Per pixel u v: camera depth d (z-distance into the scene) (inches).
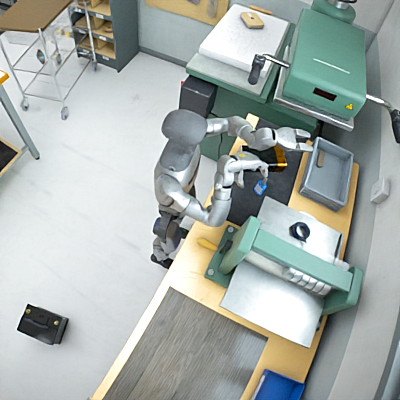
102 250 75.54
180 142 33.73
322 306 30.41
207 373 31.47
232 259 32.72
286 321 29.80
